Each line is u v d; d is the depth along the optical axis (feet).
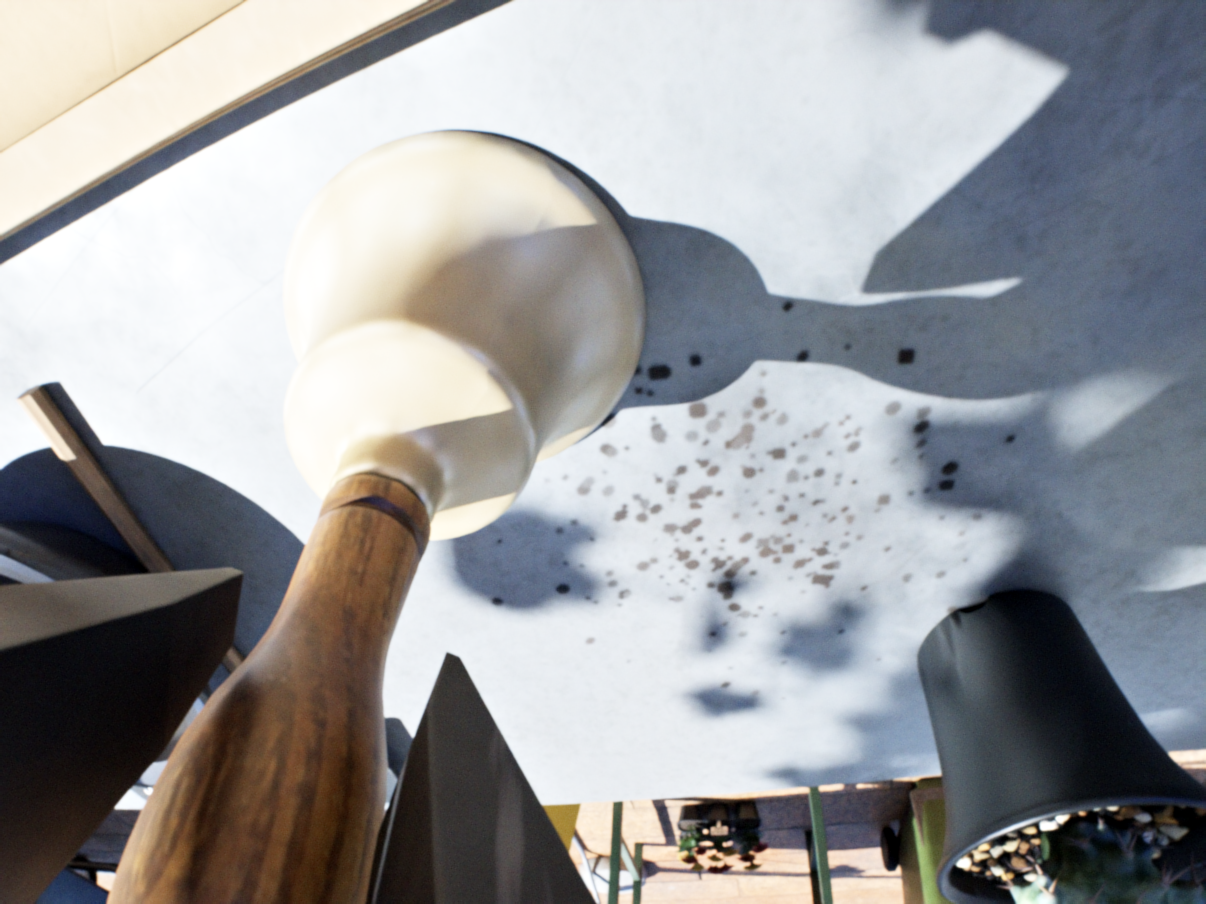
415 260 0.360
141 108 0.340
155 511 0.670
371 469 0.320
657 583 0.676
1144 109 0.337
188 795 0.197
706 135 0.373
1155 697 0.715
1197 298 0.401
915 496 0.557
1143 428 0.473
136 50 0.317
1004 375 0.460
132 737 0.185
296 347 0.488
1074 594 0.613
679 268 0.442
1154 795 0.429
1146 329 0.419
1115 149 0.349
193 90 0.331
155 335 0.515
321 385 0.340
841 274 0.427
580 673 0.798
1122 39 0.319
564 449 0.545
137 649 0.168
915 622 0.672
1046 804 0.464
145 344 0.521
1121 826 0.512
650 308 0.467
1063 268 0.398
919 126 0.352
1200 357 0.428
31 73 0.330
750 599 0.677
